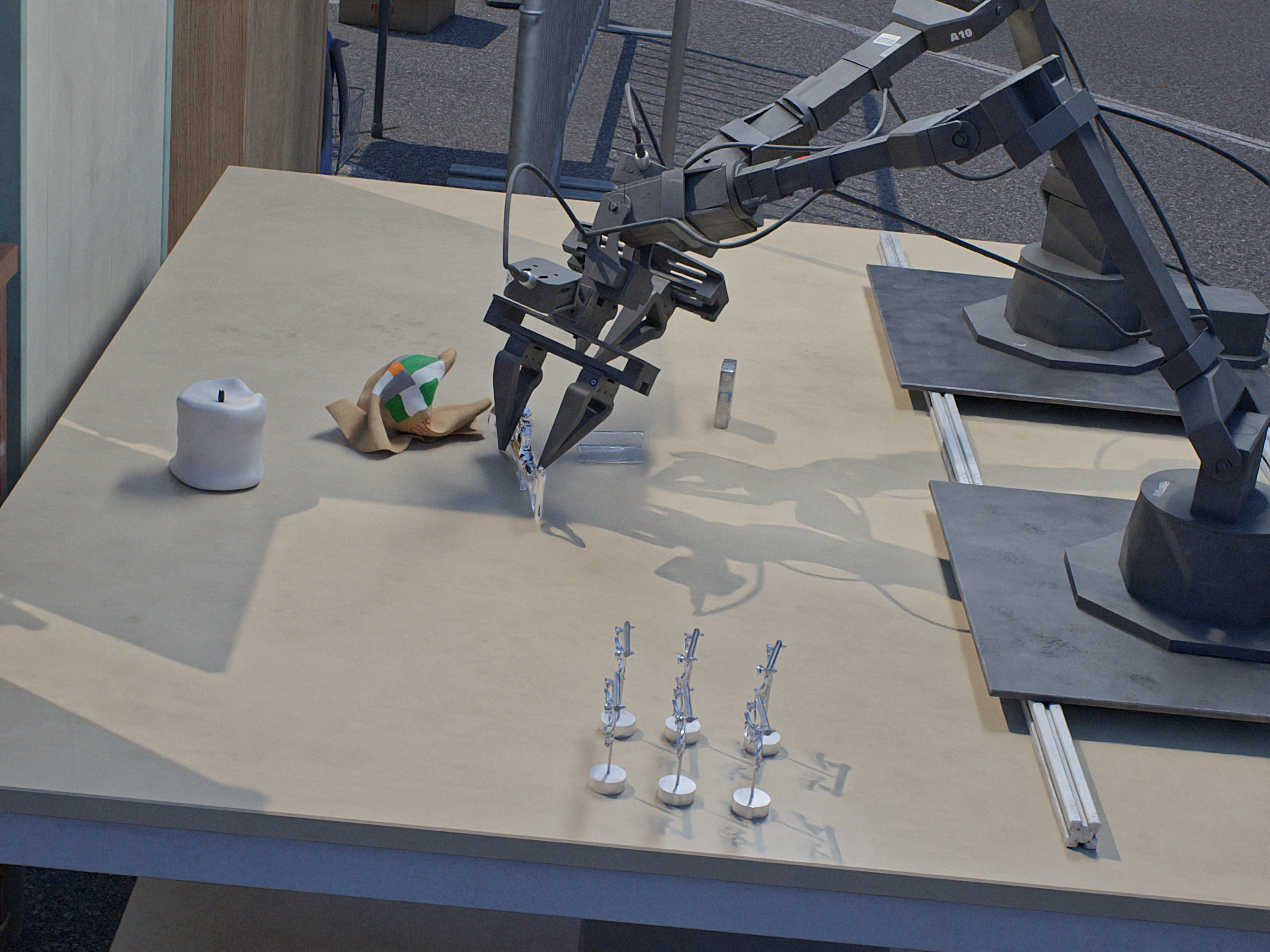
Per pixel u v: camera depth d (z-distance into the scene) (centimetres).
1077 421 218.5
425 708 154.0
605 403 186.2
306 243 246.7
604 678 145.9
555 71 467.7
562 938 222.3
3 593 163.6
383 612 166.7
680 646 166.3
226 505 181.4
